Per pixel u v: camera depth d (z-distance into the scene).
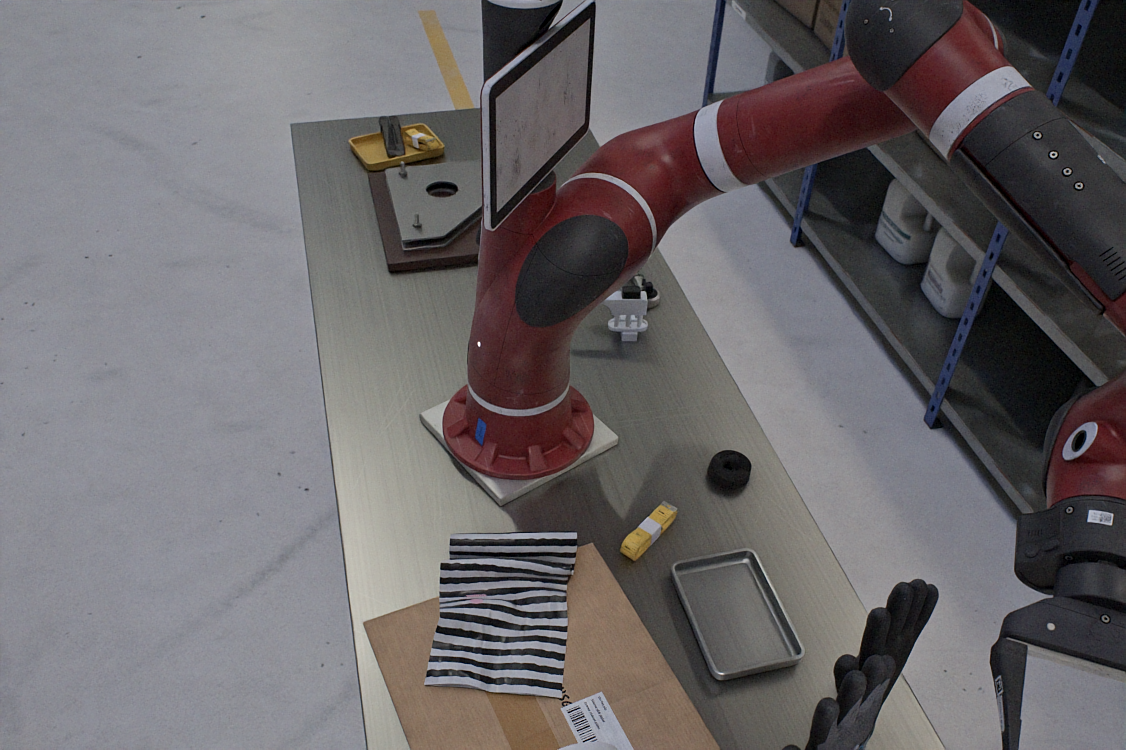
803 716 1.100
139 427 2.652
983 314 2.965
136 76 4.167
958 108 0.855
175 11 4.677
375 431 1.404
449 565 1.187
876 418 2.788
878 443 2.714
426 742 1.056
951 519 2.520
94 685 2.087
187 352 2.884
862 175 3.549
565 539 1.208
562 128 1.138
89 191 3.499
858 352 3.001
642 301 1.528
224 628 2.202
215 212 3.431
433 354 1.532
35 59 4.247
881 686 0.911
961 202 2.604
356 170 1.928
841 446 2.700
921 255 3.125
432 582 1.215
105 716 2.037
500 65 1.020
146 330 2.950
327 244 1.740
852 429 2.752
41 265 3.167
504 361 1.225
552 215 1.141
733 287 3.223
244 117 3.941
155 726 2.025
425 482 1.336
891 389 2.882
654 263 1.735
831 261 3.175
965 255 2.873
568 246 1.116
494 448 1.332
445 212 1.755
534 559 1.193
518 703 1.094
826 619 1.197
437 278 1.678
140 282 3.122
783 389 2.864
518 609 1.178
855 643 1.173
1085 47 2.378
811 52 3.271
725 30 4.761
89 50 4.332
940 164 2.750
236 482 2.522
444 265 1.705
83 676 2.102
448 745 1.055
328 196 1.855
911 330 2.895
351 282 1.661
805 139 1.128
